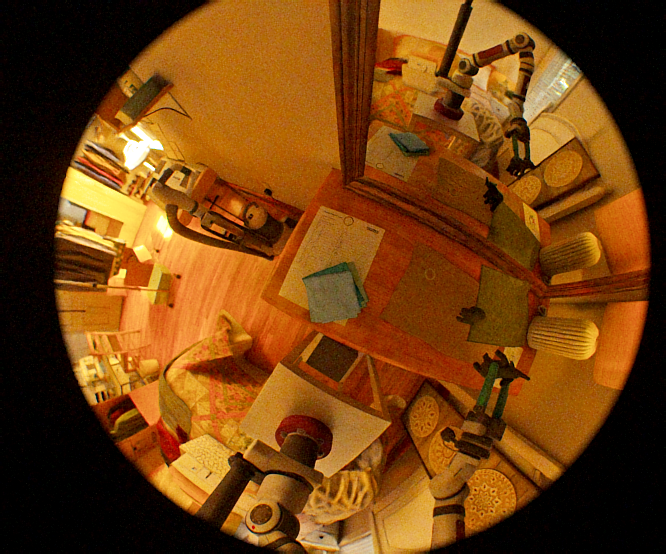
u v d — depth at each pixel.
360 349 0.425
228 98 0.321
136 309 1.236
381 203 0.490
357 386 1.152
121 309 1.224
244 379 0.853
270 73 0.230
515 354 0.396
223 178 1.279
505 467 0.203
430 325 0.427
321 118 0.360
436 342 0.417
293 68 0.215
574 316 0.363
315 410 0.355
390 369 1.174
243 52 0.160
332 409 0.356
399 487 0.517
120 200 0.974
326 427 0.337
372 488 0.371
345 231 0.476
